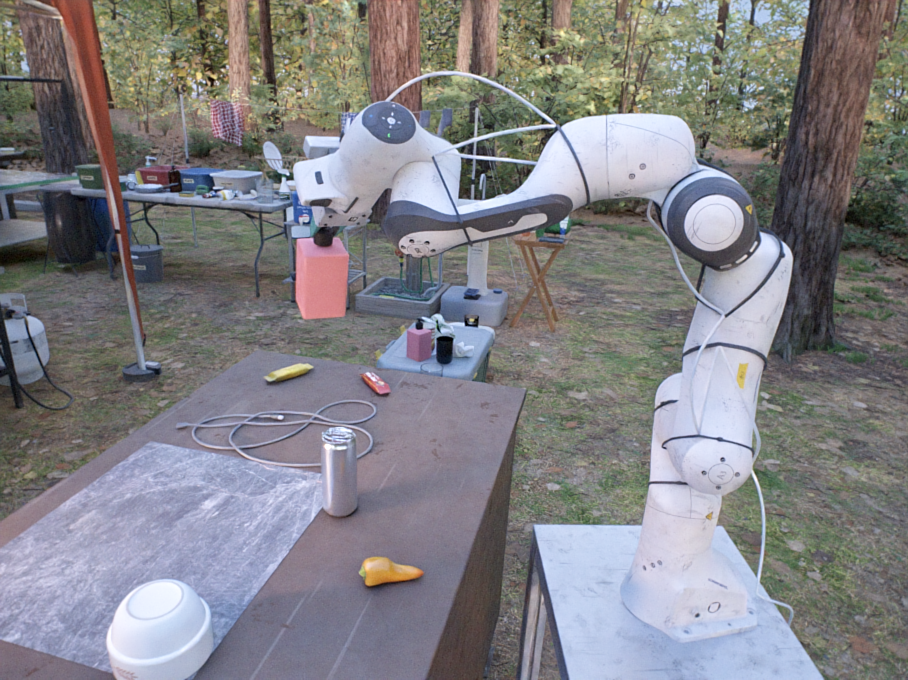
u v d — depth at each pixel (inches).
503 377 146.06
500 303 177.10
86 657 30.11
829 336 171.37
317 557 37.71
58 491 42.44
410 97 288.46
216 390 57.96
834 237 161.42
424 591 35.51
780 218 166.55
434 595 35.26
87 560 36.35
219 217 312.06
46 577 34.90
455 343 114.31
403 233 33.56
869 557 91.31
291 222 182.65
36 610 32.64
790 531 96.47
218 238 268.04
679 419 34.92
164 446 48.43
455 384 61.59
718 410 33.57
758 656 37.93
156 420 52.22
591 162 31.89
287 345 158.28
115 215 124.44
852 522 99.15
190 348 153.80
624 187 32.52
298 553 37.96
